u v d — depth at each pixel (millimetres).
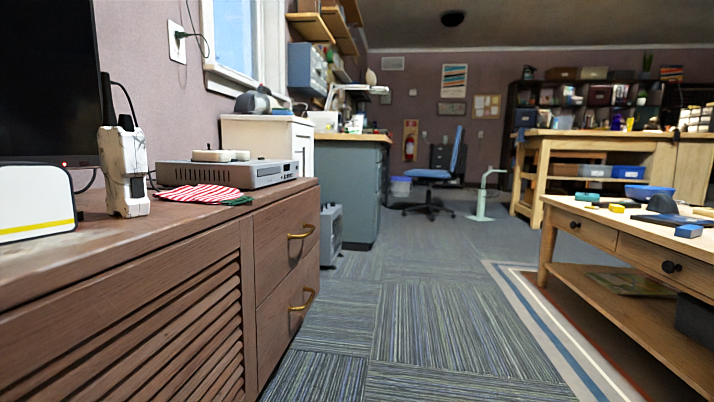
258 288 646
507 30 4614
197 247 442
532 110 5098
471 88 5561
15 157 414
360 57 4959
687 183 2560
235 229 543
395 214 3249
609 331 1196
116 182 424
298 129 1279
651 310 1100
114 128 408
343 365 970
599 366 996
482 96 5548
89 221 408
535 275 1724
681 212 1170
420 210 3504
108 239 335
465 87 5572
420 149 5866
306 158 1433
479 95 5548
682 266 800
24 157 424
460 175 5795
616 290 1228
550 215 1502
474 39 5023
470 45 5312
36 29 430
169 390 407
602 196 2912
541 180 2716
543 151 2675
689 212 1175
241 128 1235
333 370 947
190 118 1087
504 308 1353
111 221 411
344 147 1948
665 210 1122
